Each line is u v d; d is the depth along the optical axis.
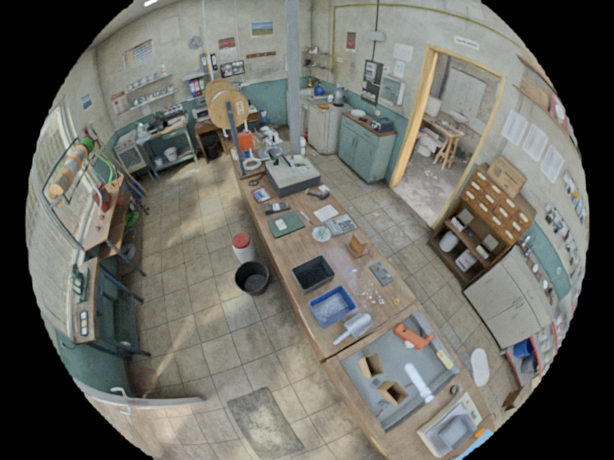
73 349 0.623
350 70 2.738
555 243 0.935
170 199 2.938
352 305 1.000
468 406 0.542
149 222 2.626
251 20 2.447
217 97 1.220
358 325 0.976
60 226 1.072
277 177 1.471
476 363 1.126
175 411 1.141
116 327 1.405
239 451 0.975
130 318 1.505
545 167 0.913
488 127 1.365
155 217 2.687
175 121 2.994
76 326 0.781
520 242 1.258
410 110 2.161
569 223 0.722
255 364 1.561
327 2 2.216
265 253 2.328
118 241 1.738
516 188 1.136
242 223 2.613
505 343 1.321
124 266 1.949
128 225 2.326
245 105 1.364
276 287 2.064
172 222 2.623
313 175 1.574
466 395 0.592
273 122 4.248
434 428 0.503
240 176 1.761
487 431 0.342
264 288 1.927
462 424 0.462
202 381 1.403
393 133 2.483
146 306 1.817
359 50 2.356
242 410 1.264
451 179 3.315
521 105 0.916
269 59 3.180
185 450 0.834
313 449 1.042
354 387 0.774
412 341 0.864
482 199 1.489
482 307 1.649
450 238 2.059
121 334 1.372
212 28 2.271
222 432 1.093
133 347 1.320
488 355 1.400
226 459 0.879
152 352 1.498
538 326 0.903
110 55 1.489
